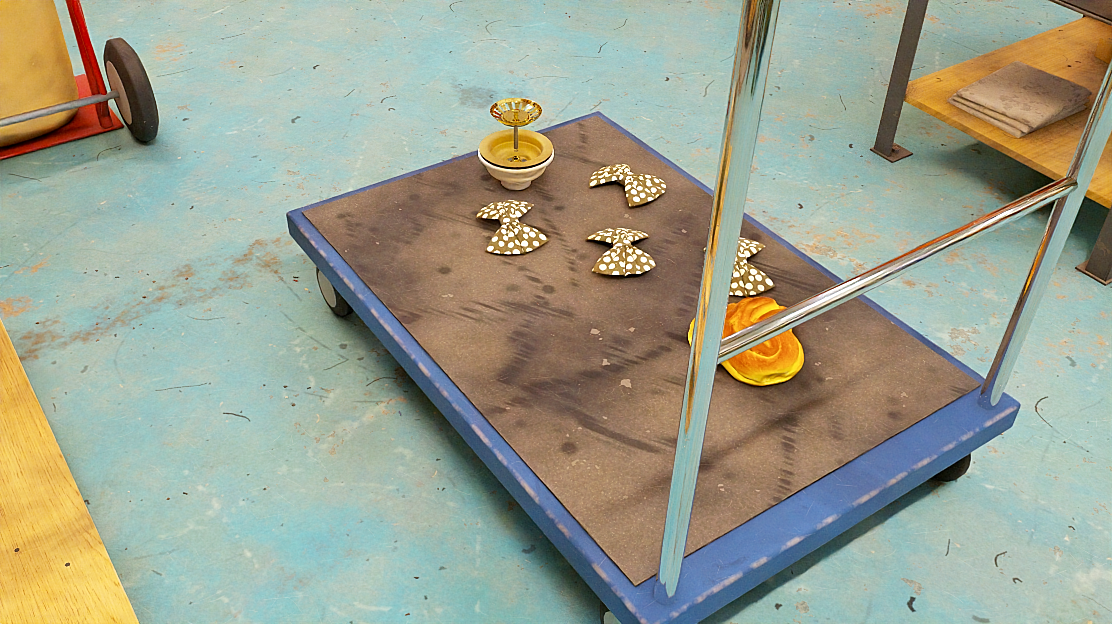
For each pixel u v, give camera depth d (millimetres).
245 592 1312
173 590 1312
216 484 1445
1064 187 1123
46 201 1961
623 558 1153
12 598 1129
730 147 766
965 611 1311
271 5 2646
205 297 1754
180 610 1290
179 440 1506
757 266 1565
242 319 1713
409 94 2305
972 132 1954
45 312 1717
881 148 2139
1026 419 1572
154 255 1840
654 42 2526
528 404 1334
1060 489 1467
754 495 1226
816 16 2658
